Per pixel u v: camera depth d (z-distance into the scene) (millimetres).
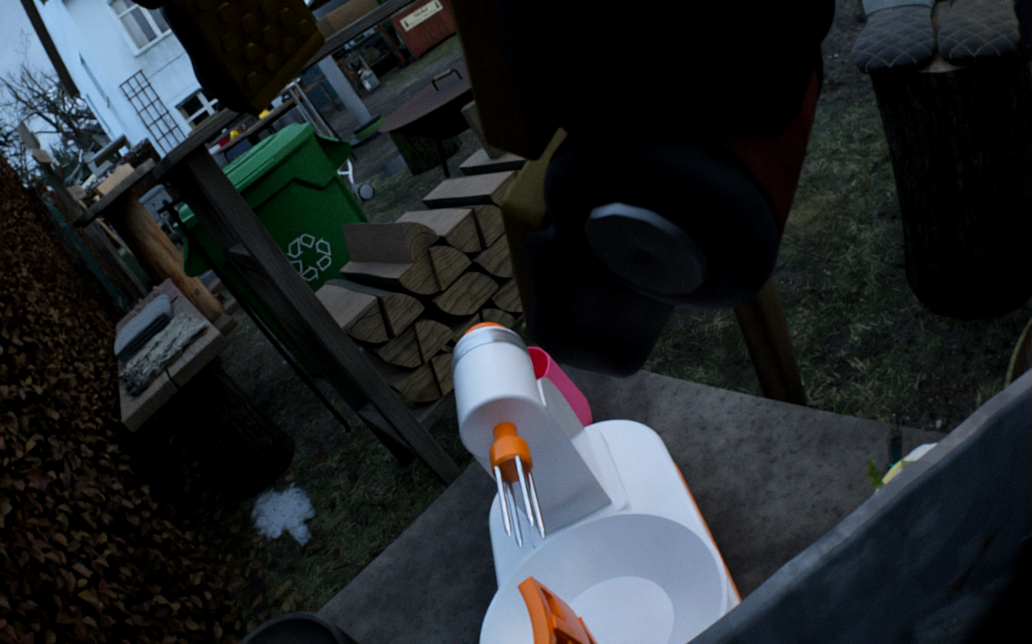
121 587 915
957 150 634
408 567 431
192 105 10819
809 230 1241
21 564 600
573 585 277
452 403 1158
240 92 87
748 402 382
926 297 837
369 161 4836
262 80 90
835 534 86
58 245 3842
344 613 417
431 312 1288
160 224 7693
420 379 1127
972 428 79
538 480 300
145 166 2917
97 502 1168
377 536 1239
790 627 84
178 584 1073
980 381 651
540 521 223
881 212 1115
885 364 830
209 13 76
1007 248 644
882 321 903
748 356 1073
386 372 1178
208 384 1589
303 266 1865
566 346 54
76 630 603
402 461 1402
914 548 83
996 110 557
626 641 233
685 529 252
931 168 697
